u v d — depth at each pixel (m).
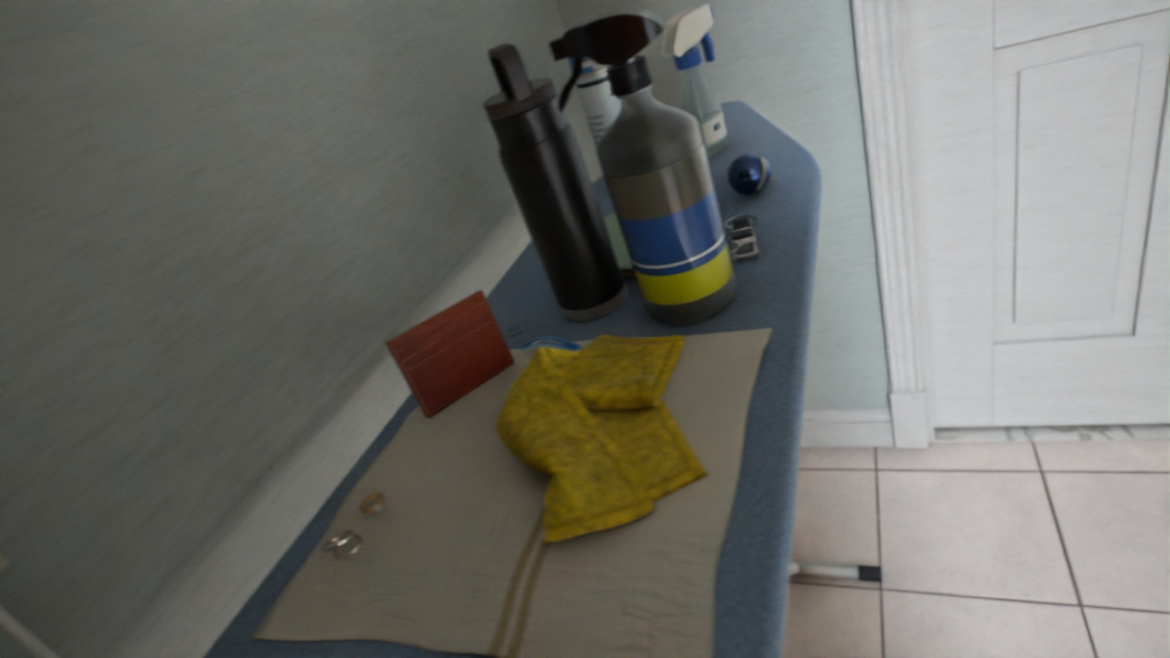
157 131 0.508
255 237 0.579
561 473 0.424
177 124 0.523
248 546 0.549
